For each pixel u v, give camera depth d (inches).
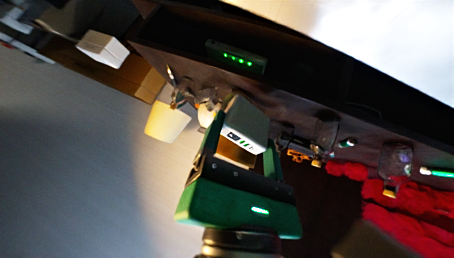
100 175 28.53
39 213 26.96
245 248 2.68
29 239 25.61
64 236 25.49
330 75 10.31
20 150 31.36
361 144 10.52
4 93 36.90
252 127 7.06
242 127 6.56
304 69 11.21
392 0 3.55
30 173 29.55
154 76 28.91
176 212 3.49
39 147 31.26
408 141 7.41
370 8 3.92
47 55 30.25
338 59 9.65
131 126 31.25
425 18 3.56
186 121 23.31
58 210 26.94
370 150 10.83
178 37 14.66
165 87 33.53
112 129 31.34
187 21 12.21
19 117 34.12
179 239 24.50
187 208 2.76
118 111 32.56
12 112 34.76
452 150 6.79
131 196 27.02
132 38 10.33
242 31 10.94
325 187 24.63
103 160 29.41
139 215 25.96
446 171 8.16
